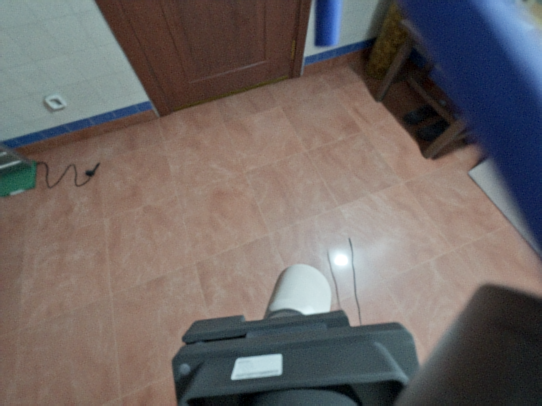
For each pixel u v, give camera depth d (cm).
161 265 112.2
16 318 103.7
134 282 109.1
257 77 157.3
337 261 110.8
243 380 8.7
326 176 131.5
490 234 114.4
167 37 117.2
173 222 121.8
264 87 165.1
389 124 147.0
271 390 8.4
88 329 101.0
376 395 9.5
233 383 8.6
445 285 104.8
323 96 159.5
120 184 133.0
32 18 93.7
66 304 105.7
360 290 104.9
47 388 92.3
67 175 136.7
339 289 105.3
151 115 151.2
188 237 118.0
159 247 116.2
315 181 130.3
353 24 149.2
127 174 135.9
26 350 98.2
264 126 149.1
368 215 120.5
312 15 134.5
